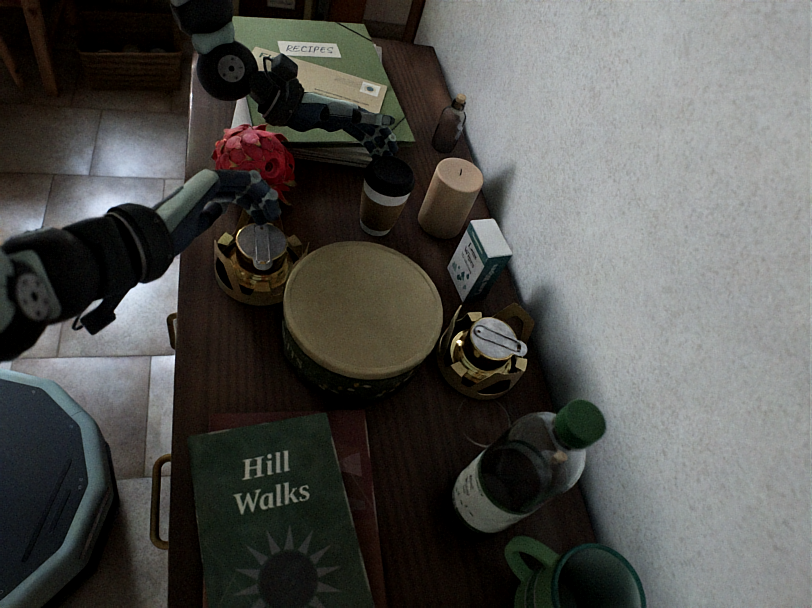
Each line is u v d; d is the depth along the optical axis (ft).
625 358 2.013
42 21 5.715
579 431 1.356
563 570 1.882
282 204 2.603
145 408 4.705
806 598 1.347
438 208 2.583
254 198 1.817
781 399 1.426
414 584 1.836
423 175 2.954
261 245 2.208
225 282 2.296
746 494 1.524
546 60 2.492
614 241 2.068
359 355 1.984
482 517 1.751
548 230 2.496
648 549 1.891
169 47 7.208
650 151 1.882
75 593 3.852
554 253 2.452
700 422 1.684
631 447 1.981
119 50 7.024
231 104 2.895
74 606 3.808
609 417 2.098
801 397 1.373
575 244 2.303
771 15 1.433
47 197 5.609
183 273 2.269
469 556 1.931
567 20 2.330
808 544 1.347
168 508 4.323
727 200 1.586
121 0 7.513
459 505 1.837
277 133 2.658
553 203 2.456
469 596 1.857
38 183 5.673
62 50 6.854
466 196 2.501
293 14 7.799
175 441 1.898
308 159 2.804
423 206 2.681
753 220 1.505
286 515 1.709
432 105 3.319
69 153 5.987
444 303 2.518
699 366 1.689
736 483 1.556
